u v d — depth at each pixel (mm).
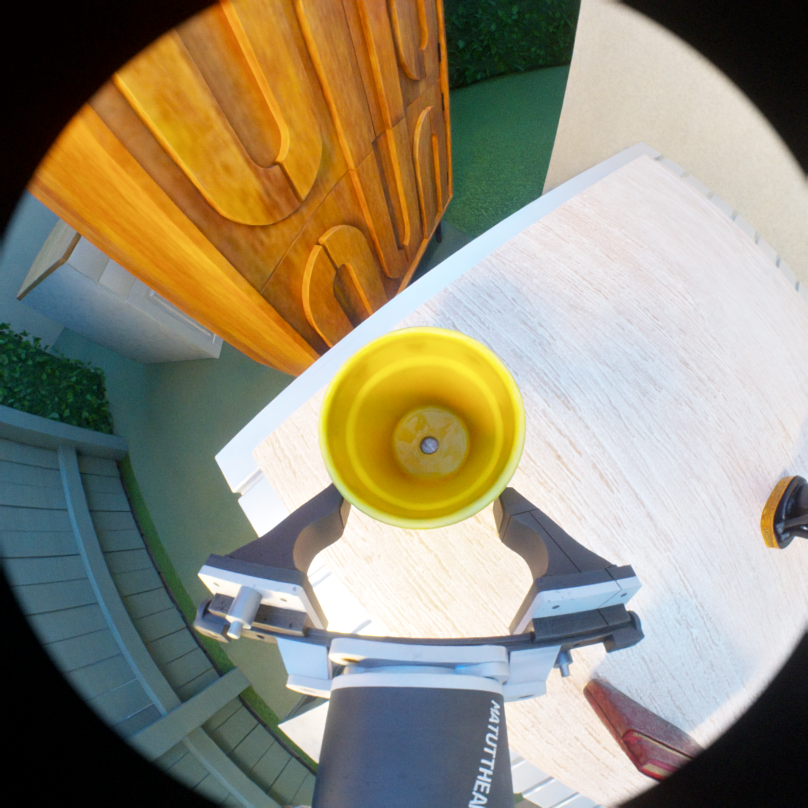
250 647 837
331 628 202
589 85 380
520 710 165
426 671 67
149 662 550
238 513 982
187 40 110
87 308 676
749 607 151
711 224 266
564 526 205
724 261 249
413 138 613
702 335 230
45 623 329
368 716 51
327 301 552
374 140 487
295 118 284
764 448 190
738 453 195
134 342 977
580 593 83
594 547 198
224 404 1108
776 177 216
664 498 199
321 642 84
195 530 980
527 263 269
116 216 217
